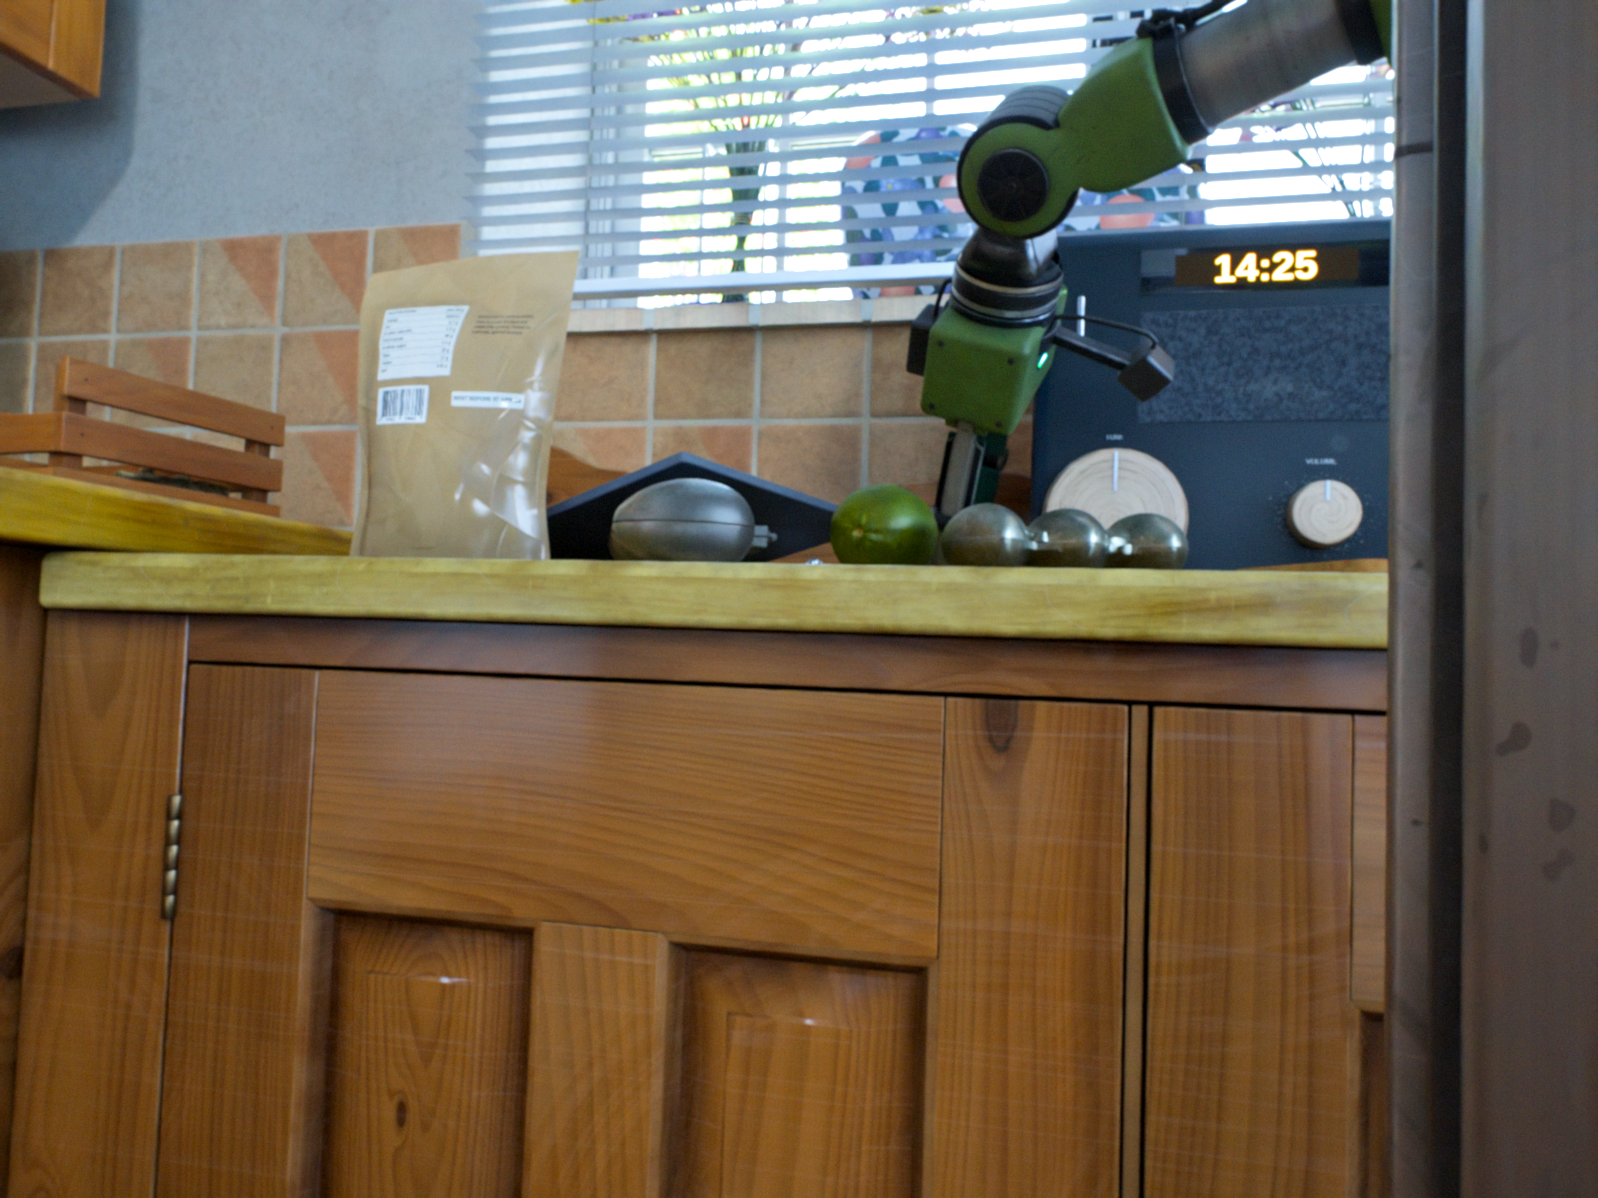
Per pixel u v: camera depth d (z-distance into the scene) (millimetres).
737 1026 501
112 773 584
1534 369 56
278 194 1115
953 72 938
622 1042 511
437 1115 532
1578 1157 52
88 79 1070
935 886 482
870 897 489
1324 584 435
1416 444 80
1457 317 71
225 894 564
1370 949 442
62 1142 578
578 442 1018
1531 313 57
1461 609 70
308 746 558
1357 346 691
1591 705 53
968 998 476
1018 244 604
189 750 574
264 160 1121
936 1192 475
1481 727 59
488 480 638
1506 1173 56
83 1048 579
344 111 1103
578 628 528
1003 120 567
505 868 530
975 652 484
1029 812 475
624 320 995
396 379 653
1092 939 466
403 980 541
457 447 636
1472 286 64
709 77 1107
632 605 501
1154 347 640
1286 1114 445
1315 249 700
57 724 594
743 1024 500
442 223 1066
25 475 549
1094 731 470
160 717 579
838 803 494
